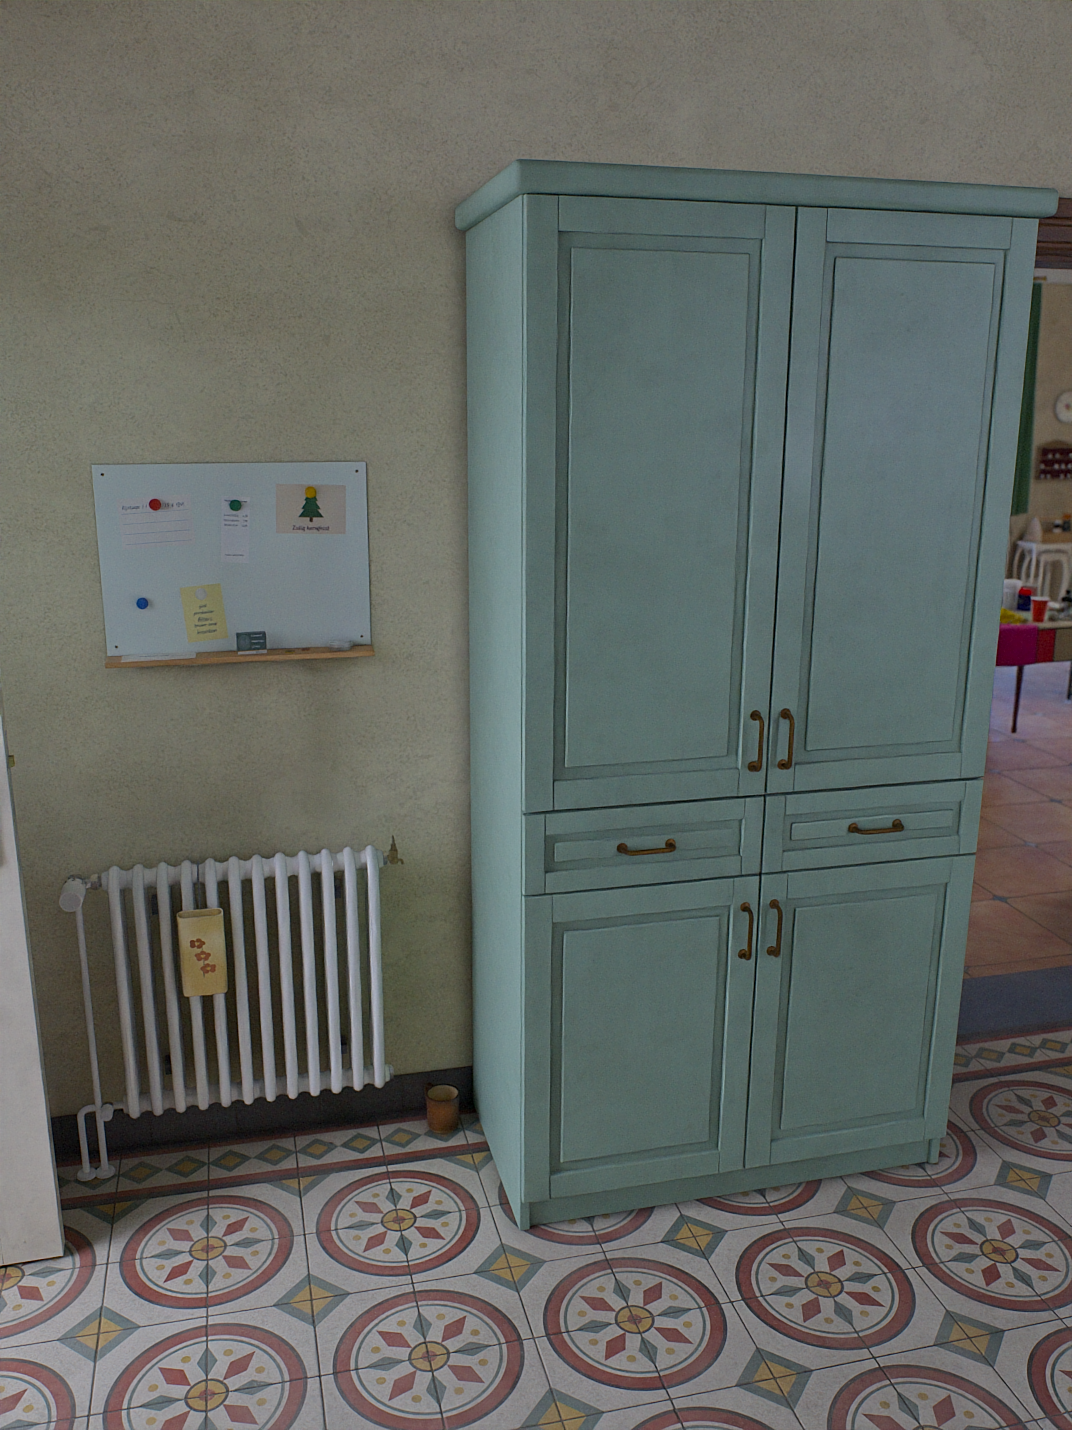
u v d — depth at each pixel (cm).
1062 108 278.3
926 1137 275.2
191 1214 262.2
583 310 211.1
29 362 240.1
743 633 234.5
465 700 279.2
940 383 230.6
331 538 262.4
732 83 259.2
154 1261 247.6
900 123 270.1
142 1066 282.3
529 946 238.9
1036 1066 321.6
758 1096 261.1
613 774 235.3
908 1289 240.4
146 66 232.1
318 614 265.8
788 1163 271.6
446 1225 259.3
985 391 234.1
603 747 232.4
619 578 224.8
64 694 257.5
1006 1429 207.0
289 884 279.9
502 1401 213.2
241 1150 284.9
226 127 238.1
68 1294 238.1
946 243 223.7
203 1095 271.2
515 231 211.3
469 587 270.4
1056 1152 284.5
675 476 222.5
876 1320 232.3
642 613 227.6
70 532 249.8
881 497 233.5
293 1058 274.4
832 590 235.8
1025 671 791.8
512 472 223.9
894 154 271.6
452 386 261.0
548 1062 246.4
